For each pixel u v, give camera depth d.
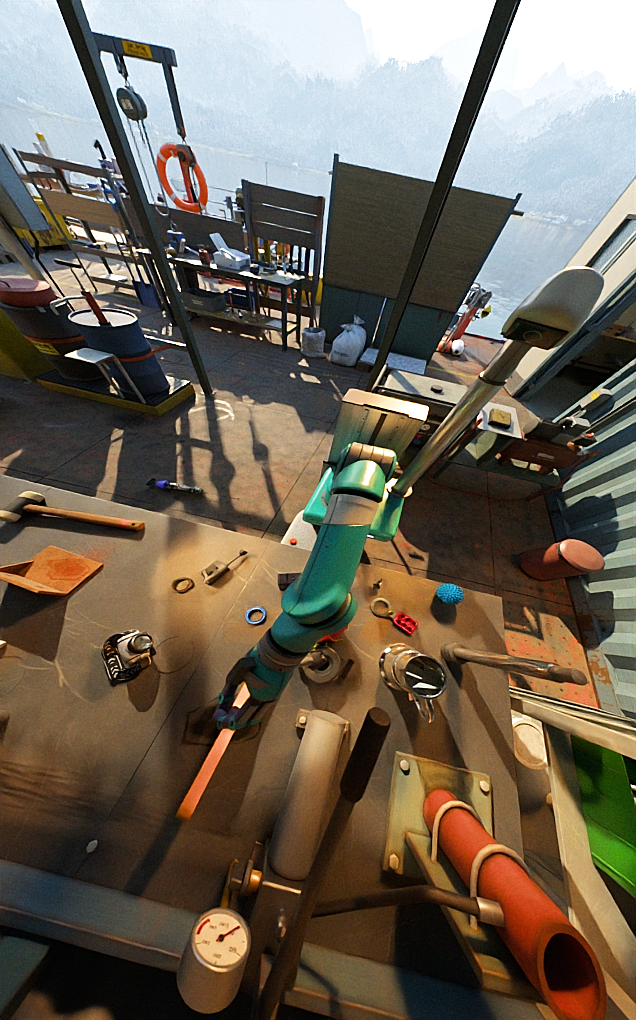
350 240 2.655
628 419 1.861
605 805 0.487
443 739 0.526
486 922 0.282
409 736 0.522
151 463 1.911
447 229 2.437
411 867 0.414
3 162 1.731
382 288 2.955
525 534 1.971
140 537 0.704
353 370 3.283
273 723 0.506
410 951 0.374
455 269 2.674
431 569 1.679
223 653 0.566
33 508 0.686
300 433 2.360
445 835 0.393
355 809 0.452
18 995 0.281
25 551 0.642
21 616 0.559
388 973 0.355
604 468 1.841
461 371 3.718
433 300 2.948
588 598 1.592
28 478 1.696
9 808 0.404
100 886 0.372
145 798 0.428
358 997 0.324
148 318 3.416
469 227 2.395
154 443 2.039
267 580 0.678
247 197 2.548
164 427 2.168
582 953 0.262
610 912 0.442
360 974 0.347
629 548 1.520
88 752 0.451
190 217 2.779
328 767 0.432
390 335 1.679
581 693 1.348
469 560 1.760
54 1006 0.309
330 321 3.407
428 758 0.505
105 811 0.415
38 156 2.623
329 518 0.338
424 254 1.318
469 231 2.418
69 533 0.684
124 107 2.017
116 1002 0.319
